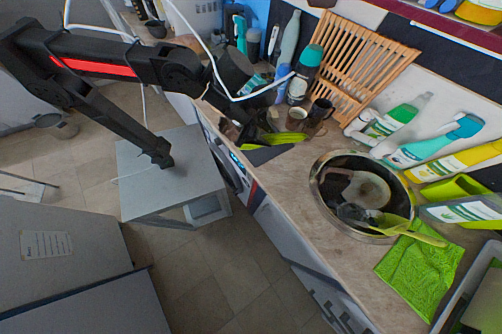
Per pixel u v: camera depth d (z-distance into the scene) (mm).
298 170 619
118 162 607
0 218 610
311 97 783
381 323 408
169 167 610
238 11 822
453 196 519
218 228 1337
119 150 633
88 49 228
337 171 511
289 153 656
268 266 1224
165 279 1144
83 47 228
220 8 983
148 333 799
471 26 285
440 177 588
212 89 284
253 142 384
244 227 1354
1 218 613
